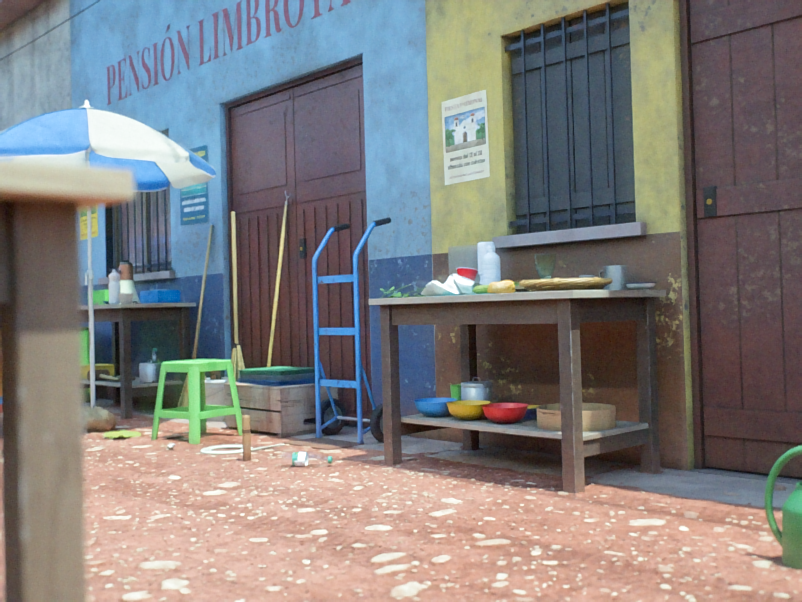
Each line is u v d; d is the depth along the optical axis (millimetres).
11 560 783
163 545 2640
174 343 6559
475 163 4364
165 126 6627
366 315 5087
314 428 4978
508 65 4284
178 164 5840
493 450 4192
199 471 3867
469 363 4226
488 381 4320
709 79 3550
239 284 6032
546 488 3311
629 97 3816
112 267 7431
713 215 3524
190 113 6361
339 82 5239
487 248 3815
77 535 794
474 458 3986
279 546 2577
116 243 7429
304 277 5499
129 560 2486
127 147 4876
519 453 4085
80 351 801
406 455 4131
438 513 2917
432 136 4585
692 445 3582
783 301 3341
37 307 777
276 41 5582
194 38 6314
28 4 8361
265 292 5822
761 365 3405
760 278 3405
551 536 2609
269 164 5768
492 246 3807
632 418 3735
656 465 3531
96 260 7515
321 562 2400
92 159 5957
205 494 3340
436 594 2111
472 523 2791
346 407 5225
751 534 2570
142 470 3952
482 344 4344
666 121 3609
